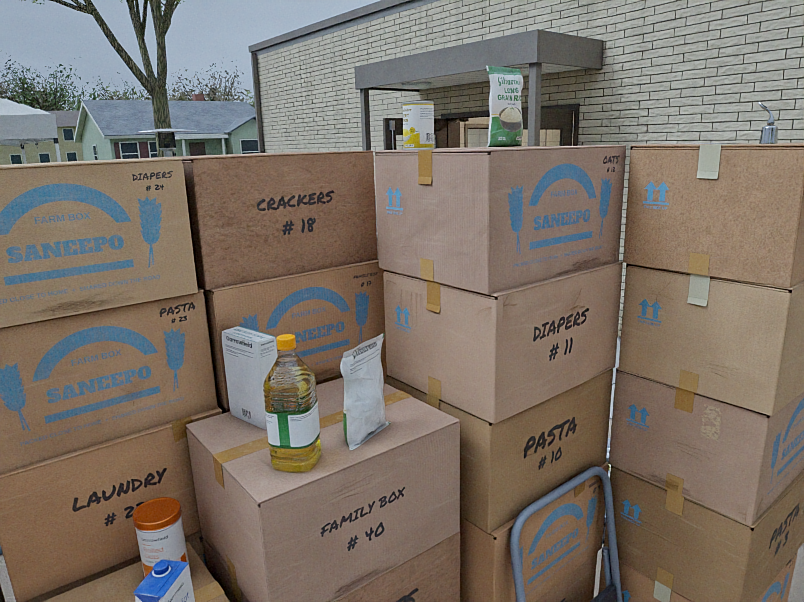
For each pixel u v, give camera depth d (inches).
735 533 57.02
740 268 51.95
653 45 188.16
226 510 48.40
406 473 50.41
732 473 56.28
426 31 271.71
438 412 55.15
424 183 53.33
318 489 44.85
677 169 54.70
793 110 154.07
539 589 63.11
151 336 51.82
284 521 43.39
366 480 47.72
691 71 178.10
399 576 52.57
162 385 53.29
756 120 163.57
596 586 96.99
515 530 56.49
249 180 54.74
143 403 52.46
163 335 52.50
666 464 61.76
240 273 55.94
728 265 52.72
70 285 46.41
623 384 64.14
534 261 52.72
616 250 60.78
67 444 48.88
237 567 49.14
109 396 50.41
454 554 57.06
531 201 50.90
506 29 236.50
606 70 205.77
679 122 184.54
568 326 57.00
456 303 53.51
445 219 52.20
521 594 56.87
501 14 236.55
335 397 59.09
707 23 171.04
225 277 55.05
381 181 58.67
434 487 53.03
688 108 181.04
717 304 54.33
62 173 44.64
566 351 57.63
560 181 52.87
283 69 379.99
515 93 64.75
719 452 56.95
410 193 55.40
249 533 44.66
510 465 56.08
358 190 62.74
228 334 52.81
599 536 69.98
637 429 63.78
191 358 54.62
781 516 61.10
